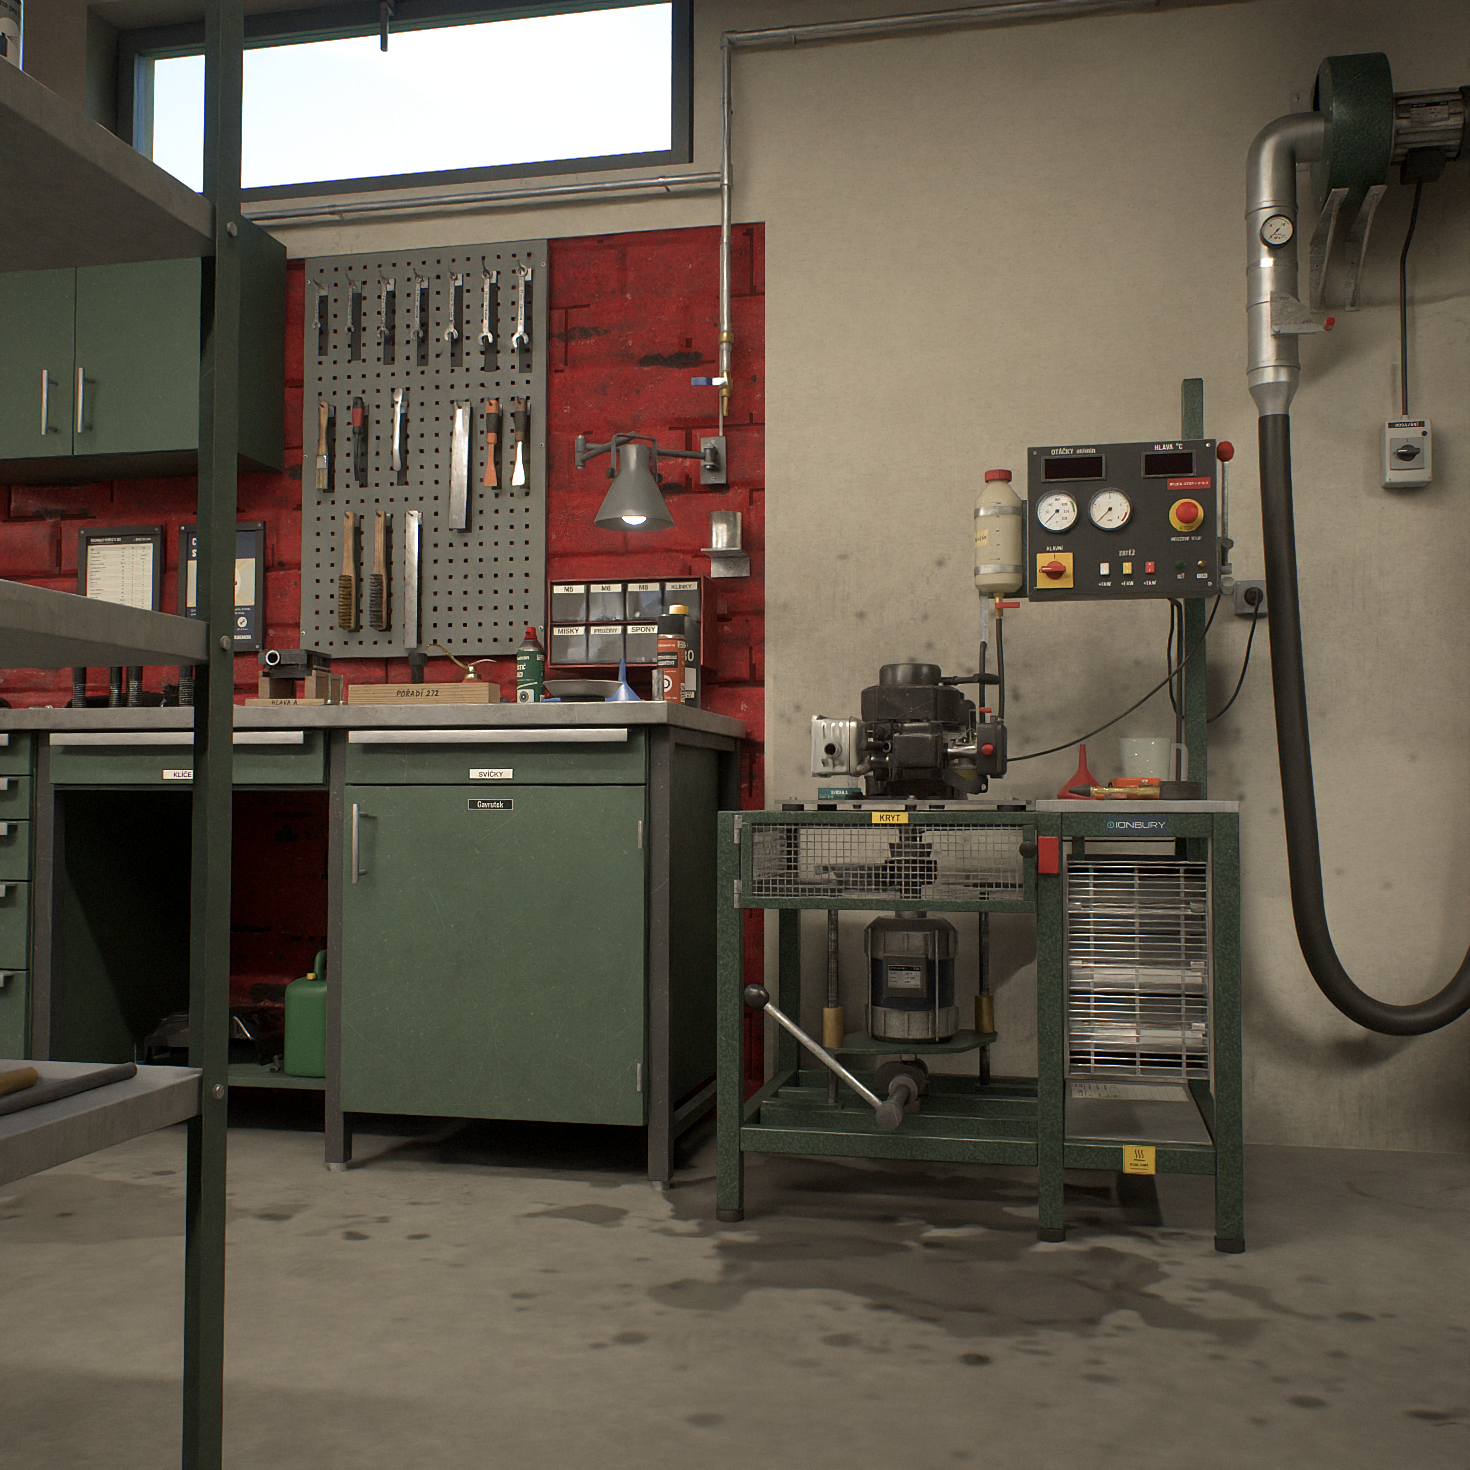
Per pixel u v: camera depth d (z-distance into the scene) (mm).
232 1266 2379
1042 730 3375
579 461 3400
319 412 3714
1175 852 2820
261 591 3772
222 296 1255
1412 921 3198
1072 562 2855
